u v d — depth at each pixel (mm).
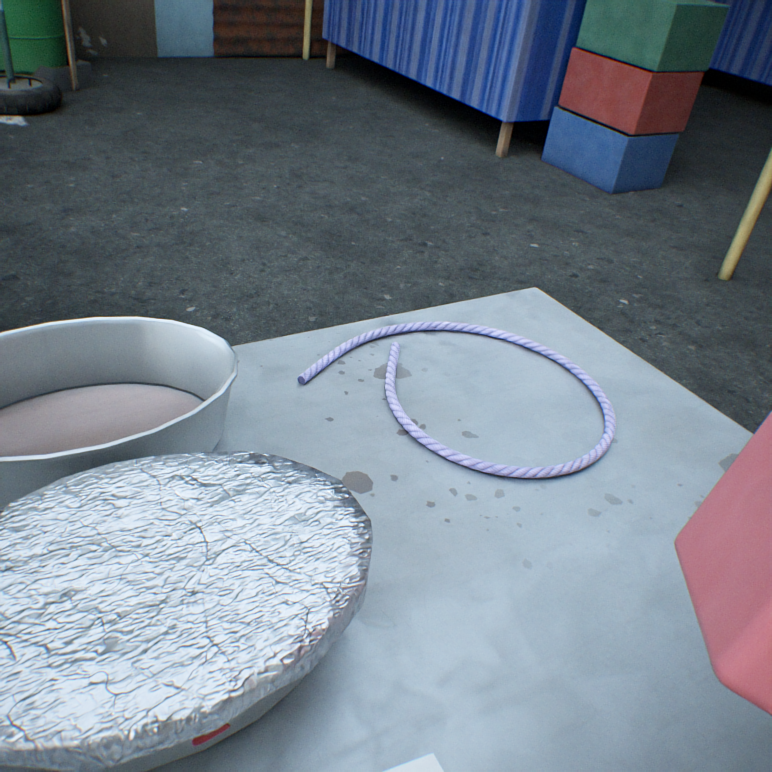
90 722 193
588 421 408
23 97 3213
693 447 398
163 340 368
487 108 3490
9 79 3235
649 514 350
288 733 241
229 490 270
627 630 291
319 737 241
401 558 310
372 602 289
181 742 206
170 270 2207
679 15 2878
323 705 251
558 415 409
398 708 253
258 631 221
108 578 232
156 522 254
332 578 241
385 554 310
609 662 278
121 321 363
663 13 2895
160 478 271
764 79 5080
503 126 3472
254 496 270
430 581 301
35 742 188
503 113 3405
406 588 297
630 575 316
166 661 210
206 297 2095
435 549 316
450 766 238
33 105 3246
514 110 3397
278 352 431
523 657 276
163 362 374
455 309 500
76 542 243
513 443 384
